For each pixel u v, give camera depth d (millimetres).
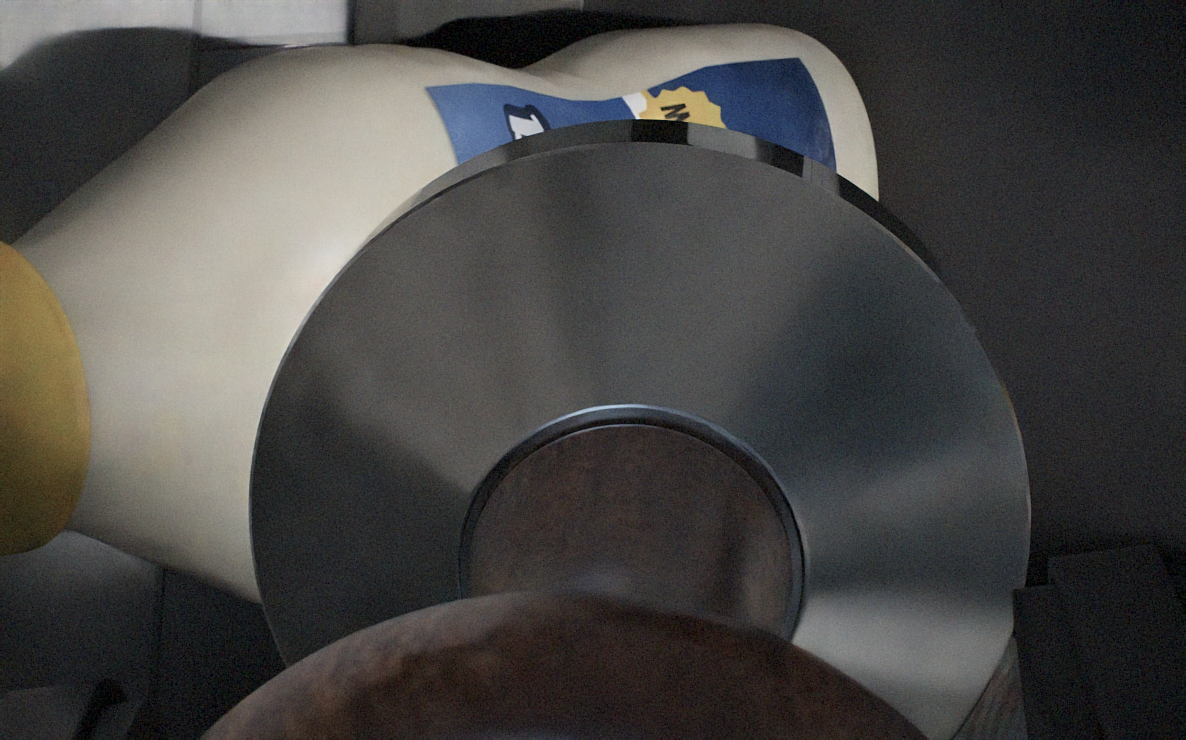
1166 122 433
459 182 163
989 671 169
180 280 349
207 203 357
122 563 488
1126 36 436
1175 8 428
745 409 157
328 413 165
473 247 161
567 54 445
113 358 341
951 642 166
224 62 469
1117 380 448
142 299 346
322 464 165
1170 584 106
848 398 159
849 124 467
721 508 147
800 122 453
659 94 431
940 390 162
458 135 383
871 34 474
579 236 160
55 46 437
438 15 488
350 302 164
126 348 343
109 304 344
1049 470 461
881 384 160
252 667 527
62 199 448
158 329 346
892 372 160
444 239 162
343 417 164
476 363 159
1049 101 449
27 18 430
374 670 91
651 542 135
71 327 338
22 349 328
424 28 486
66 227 356
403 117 377
